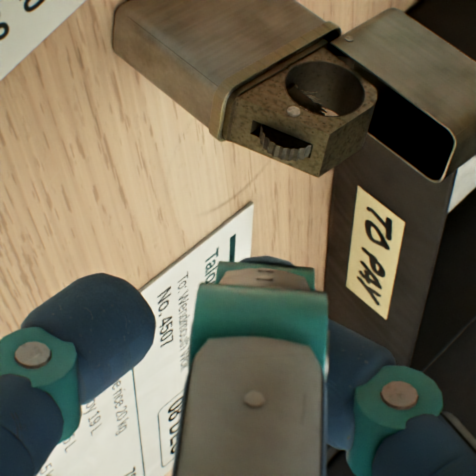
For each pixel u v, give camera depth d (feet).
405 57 0.812
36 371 0.540
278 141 0.766
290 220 1.315
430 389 0.539
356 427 0.536
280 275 0.466
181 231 1.123
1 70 0.757
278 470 0.340
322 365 0.391
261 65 0.784
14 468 0.503
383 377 0.545
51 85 0.818
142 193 1.017
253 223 1.241
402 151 0.821
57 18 0.767
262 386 0.367
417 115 0.850
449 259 1.676
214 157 1.078
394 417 0.523
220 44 0.797
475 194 1.738
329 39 0.828
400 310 1.396
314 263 1.465
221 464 0.341
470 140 0.787
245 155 1.124
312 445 0.354
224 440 0.349
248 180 1.165
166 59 0.796
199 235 1.159
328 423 0.544
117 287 0.586
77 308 0.569
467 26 1.174
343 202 1.331
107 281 0.587
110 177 0.959
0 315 0.963
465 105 0.785
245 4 0.832
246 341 0.385
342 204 1.337
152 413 1.353
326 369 0.406
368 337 1.521
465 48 1.157
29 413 0.521
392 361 0.561
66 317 0.564
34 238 0.929
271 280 0.445
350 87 0.807
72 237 0.973
